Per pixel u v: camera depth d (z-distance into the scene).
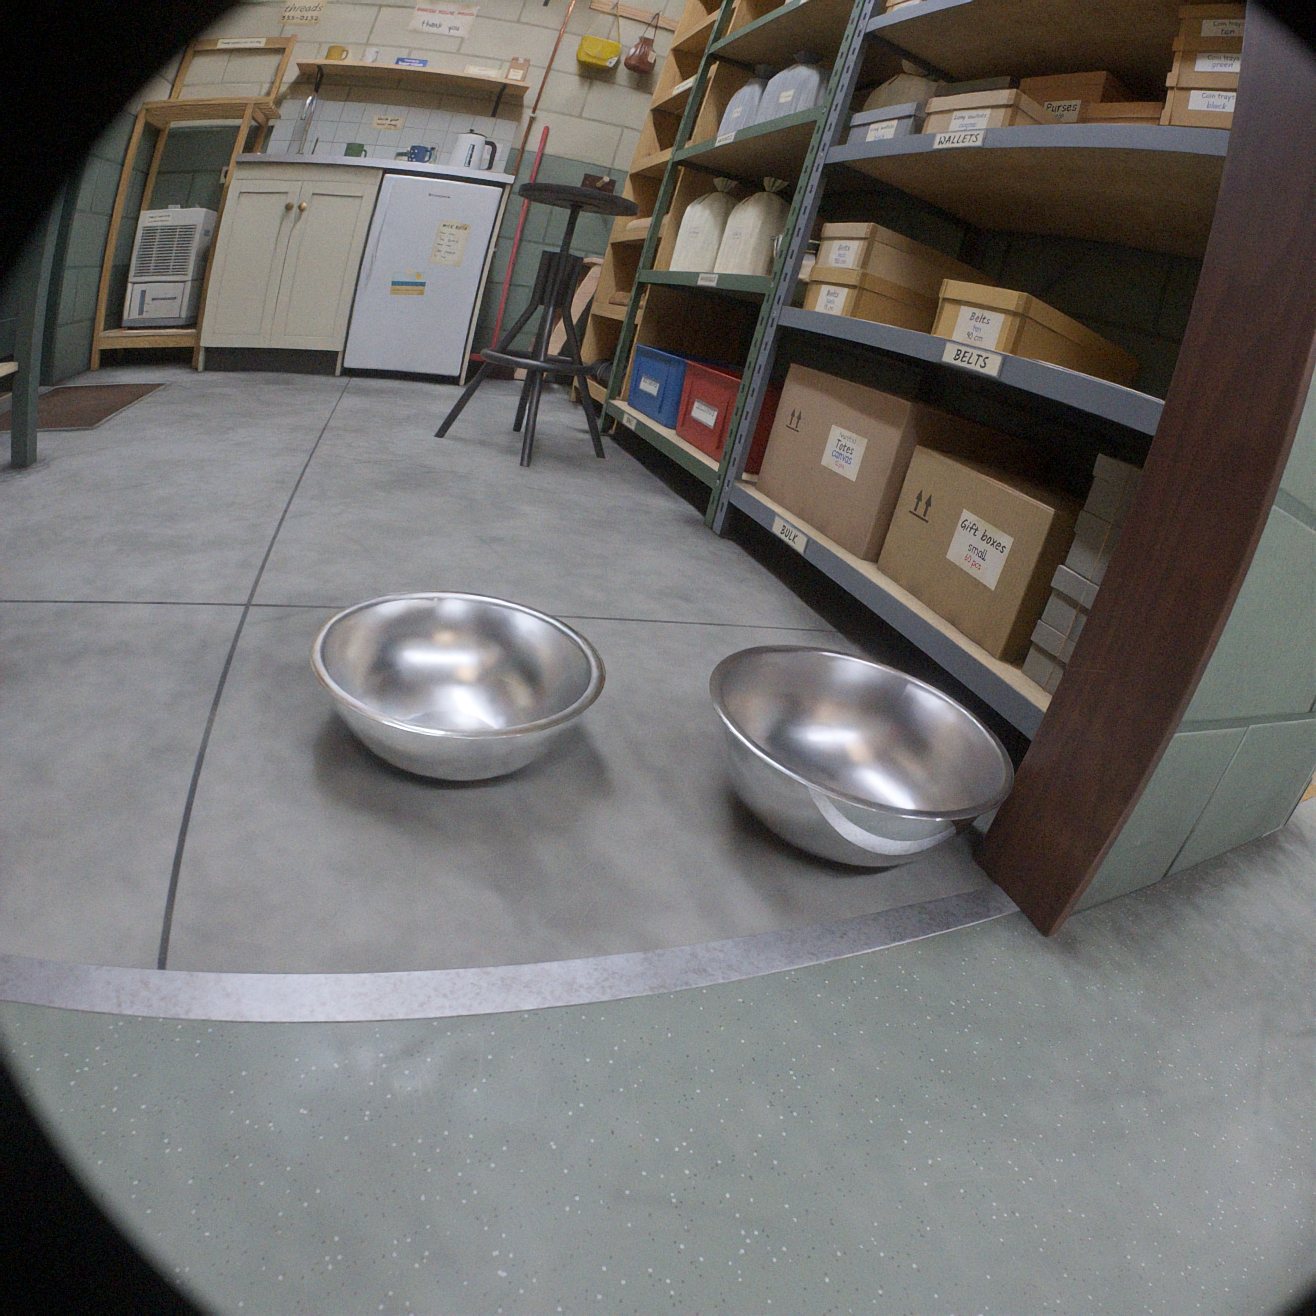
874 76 1.699
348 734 0.642
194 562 0.845
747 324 2.351
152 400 1.640
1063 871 0.632
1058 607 0.869
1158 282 1.079
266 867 0.467
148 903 0.386
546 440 2.051
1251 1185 0.382
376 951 0.443
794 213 1.307
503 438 1.954
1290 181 0.382
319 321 2.312
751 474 1.641
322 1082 0.338
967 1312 0.297
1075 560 0.848
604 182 2.846
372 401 2.100
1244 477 0.475
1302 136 0.356
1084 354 0.958
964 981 0.570
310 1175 0.281
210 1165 0.255
